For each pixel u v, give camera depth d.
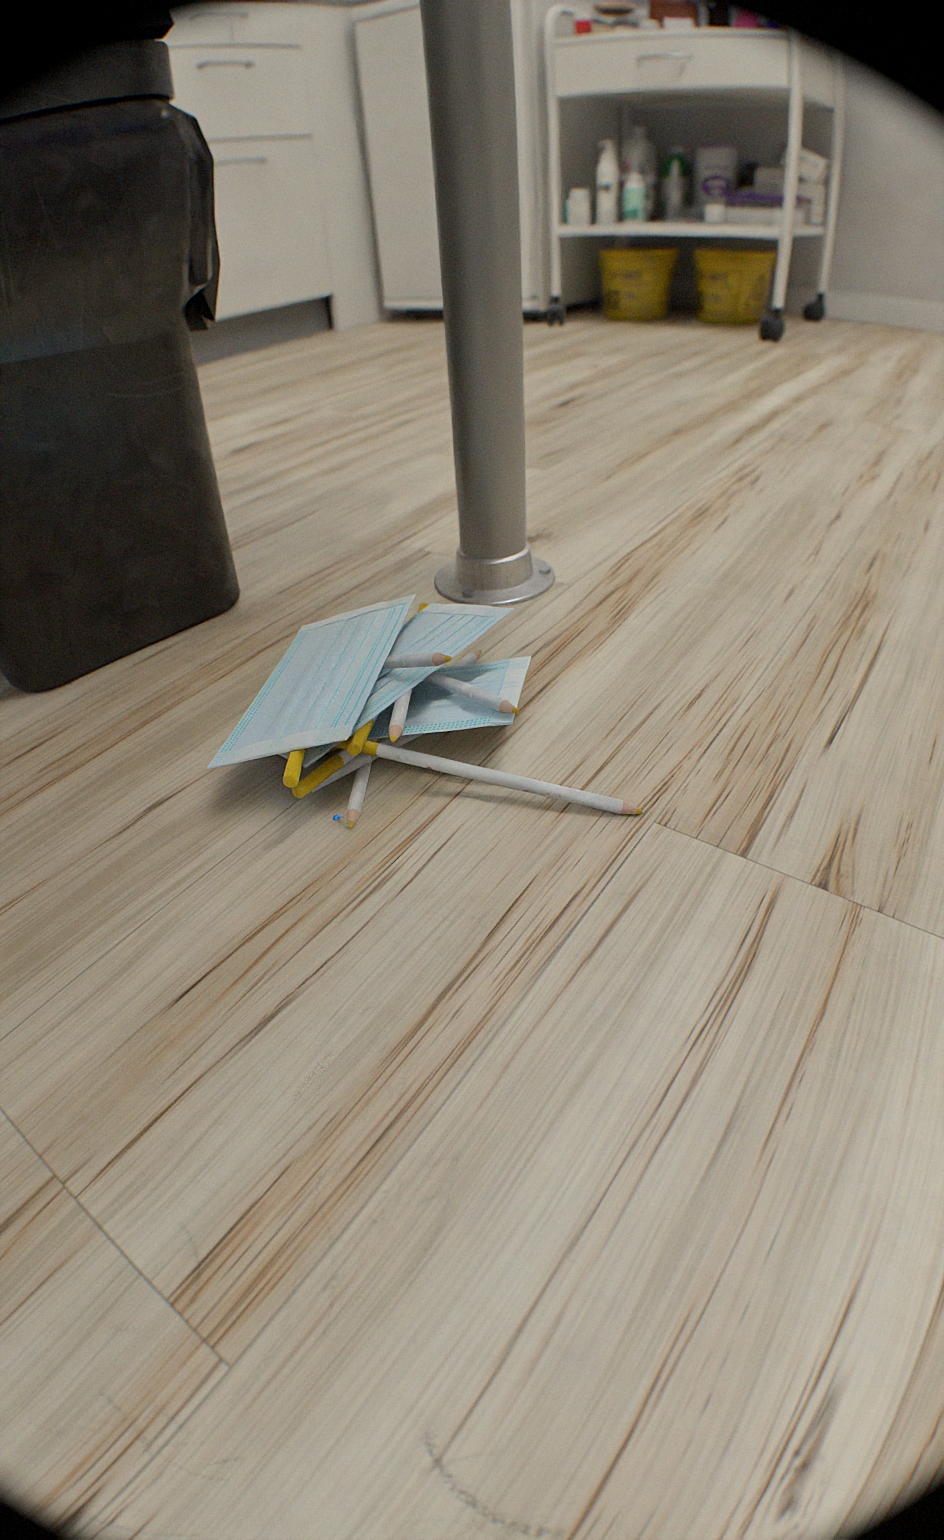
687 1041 0.309
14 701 0.565
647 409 1.100
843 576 0.629
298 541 0.770
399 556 0.720
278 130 1.613
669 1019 0.317
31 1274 0.249
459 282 0.487
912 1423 0.194
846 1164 0.263
